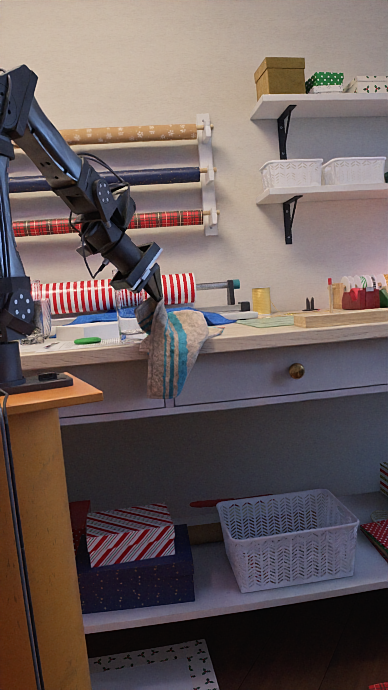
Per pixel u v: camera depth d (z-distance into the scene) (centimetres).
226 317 150.4
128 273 97.8
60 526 70.6
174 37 173.9
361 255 189.1
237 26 176.2
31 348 113.1
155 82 174.5
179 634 152.0
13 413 61.3
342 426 194.1
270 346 106.9
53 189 86.1
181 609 123.1
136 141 169.4
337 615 154.7
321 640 144.1
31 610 60.1
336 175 170.6
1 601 66.8
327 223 186.4
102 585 123.5
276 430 191.0
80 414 107.4
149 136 168.2
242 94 178.5
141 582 124.3
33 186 164.9
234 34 176.3
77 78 171.2
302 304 187.9
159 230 179.2
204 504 168.1
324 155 184.1
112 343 109.5
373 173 171.4
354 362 113.9
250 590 128.0
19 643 67.4
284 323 124.9
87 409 107.5
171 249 180.3
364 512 167.4
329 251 187.5
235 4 175.4
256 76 173.9
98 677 135.3
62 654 70.2
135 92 174.0
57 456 70.9
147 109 175.0
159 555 127.9
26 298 71.1
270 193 164.8
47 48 169.1
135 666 138.7
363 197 183.0
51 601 69.0
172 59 174.5
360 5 180.8
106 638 152.3
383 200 188.3
